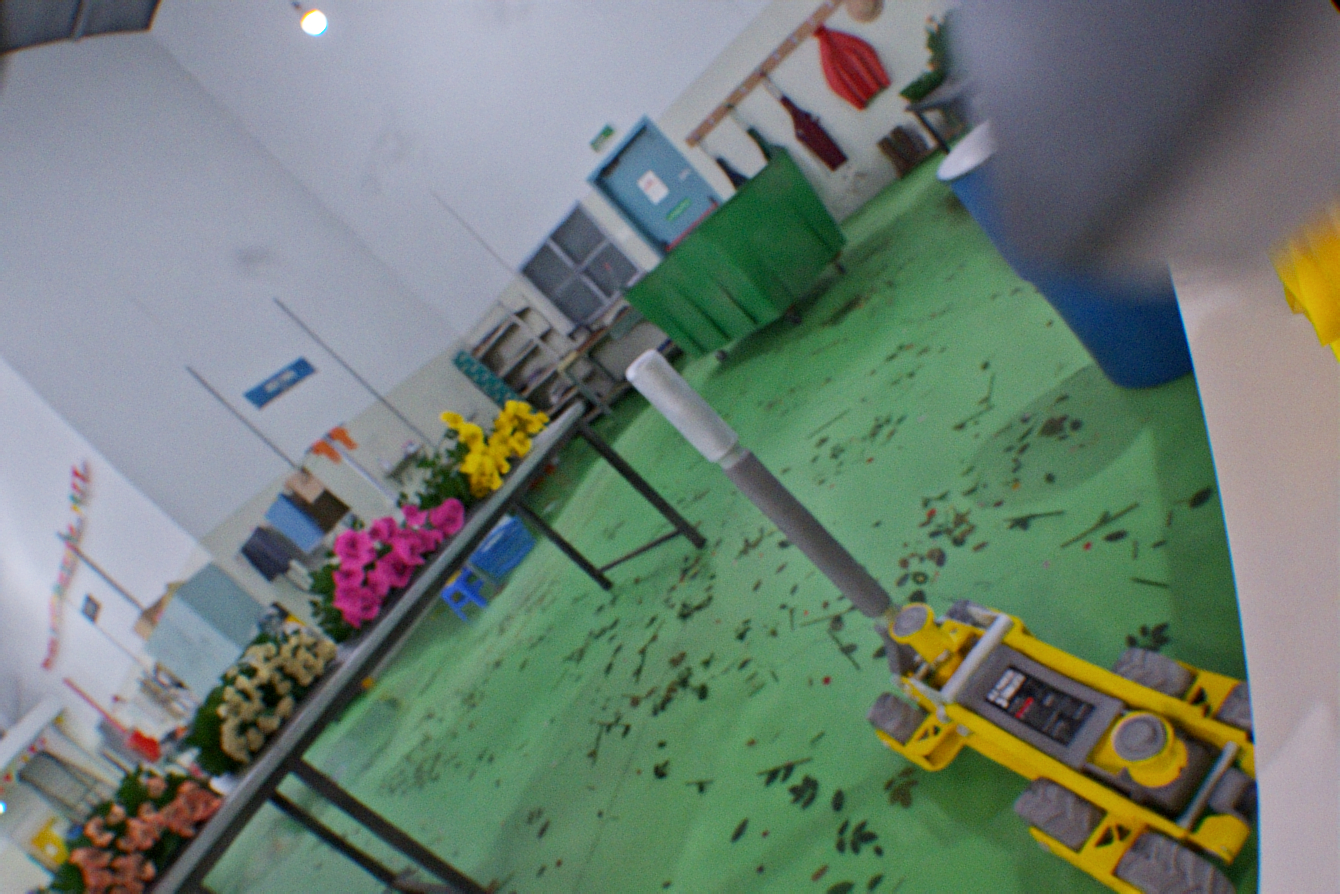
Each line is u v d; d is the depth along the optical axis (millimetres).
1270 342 211
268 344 7152
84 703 10508
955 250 3462
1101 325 1511
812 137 6357
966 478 1869
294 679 1880
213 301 6924
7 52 6285
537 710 2832
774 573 2256
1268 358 206
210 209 7395
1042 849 960
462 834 2424
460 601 5393
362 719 5271
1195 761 793
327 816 3878
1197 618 1051
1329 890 96
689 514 3338
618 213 7503
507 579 5314
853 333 3656
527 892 1844
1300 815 112
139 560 6394
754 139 6591
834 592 1917
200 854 1403
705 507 3247
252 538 5649
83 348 5778
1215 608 1038
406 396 8081
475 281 8593
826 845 1266
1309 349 195
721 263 4436
